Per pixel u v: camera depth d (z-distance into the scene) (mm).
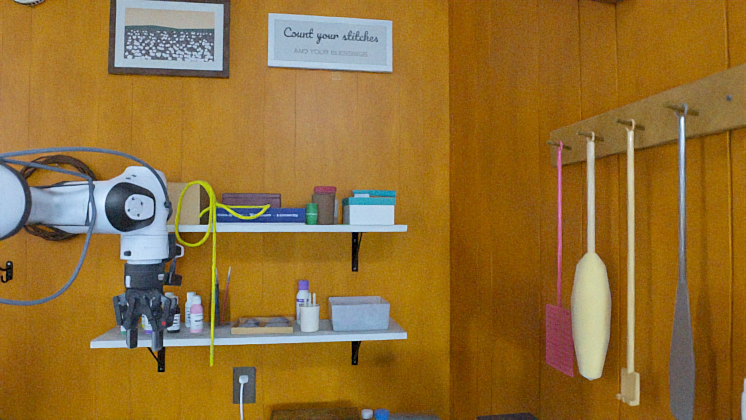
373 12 1552
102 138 1419
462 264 1455
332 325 1415
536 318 1004
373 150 1543
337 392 1511
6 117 1379
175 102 1453
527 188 1048
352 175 1531
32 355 1378
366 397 1524
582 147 818
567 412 883
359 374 1522
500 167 1187
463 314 1443
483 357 1286
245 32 1489
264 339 1265
